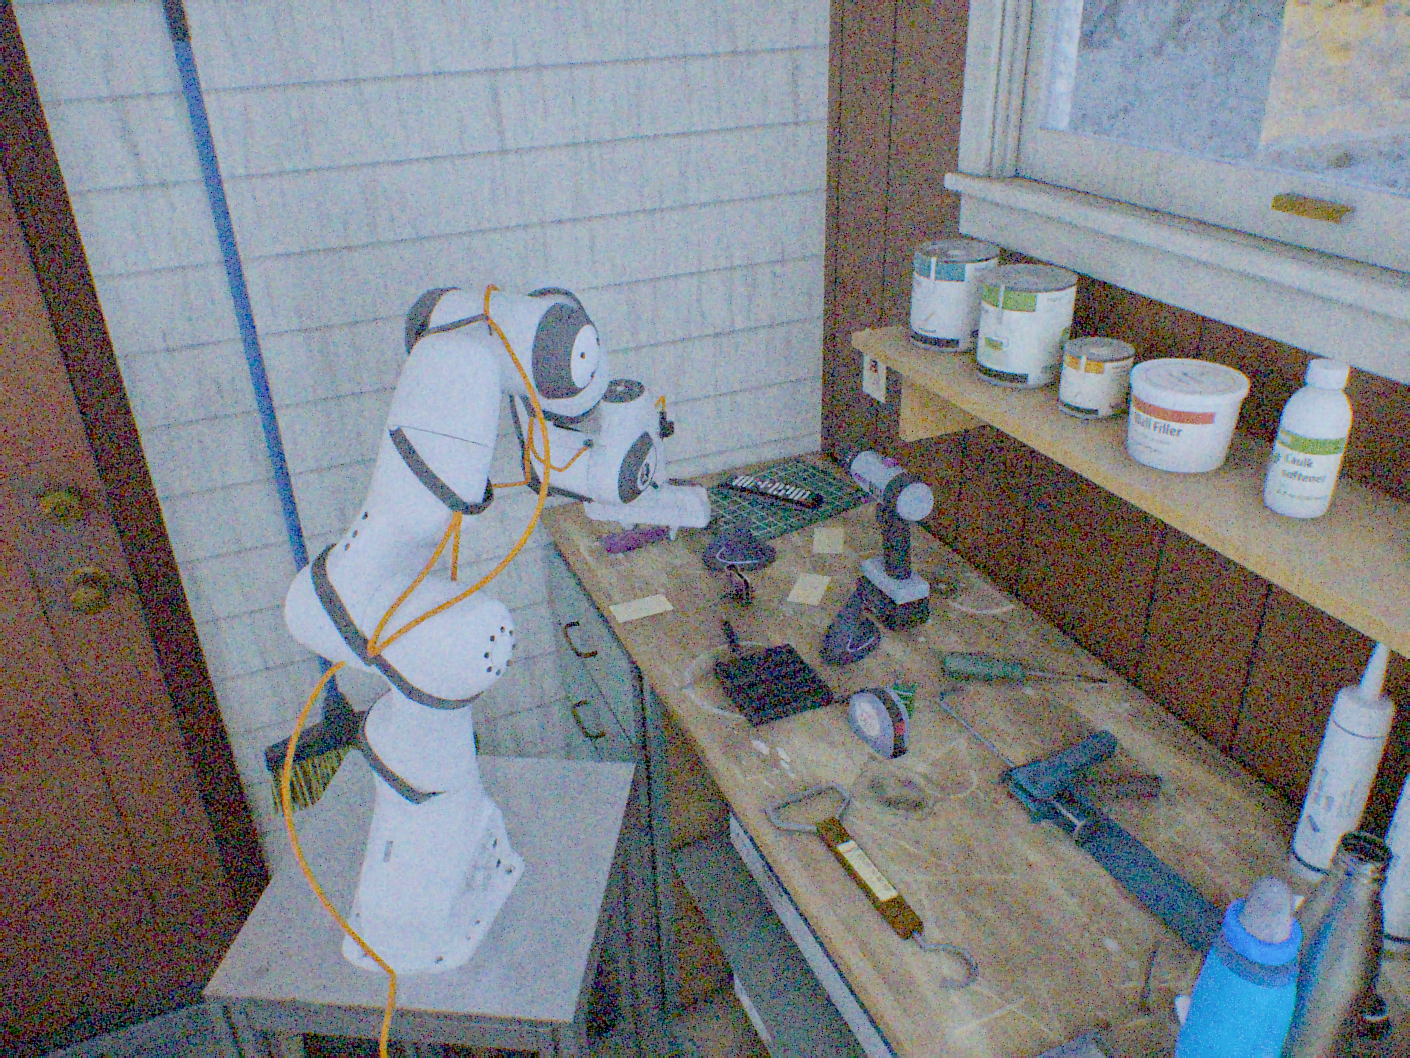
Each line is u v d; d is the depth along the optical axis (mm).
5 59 1369
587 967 1148
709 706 1411
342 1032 1137
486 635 1051
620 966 1554
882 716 1288
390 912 1143
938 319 1431
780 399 2056
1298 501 1004
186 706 1826
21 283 1493
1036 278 1317
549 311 1155
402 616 1057
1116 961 1043
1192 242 1168
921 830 1204
